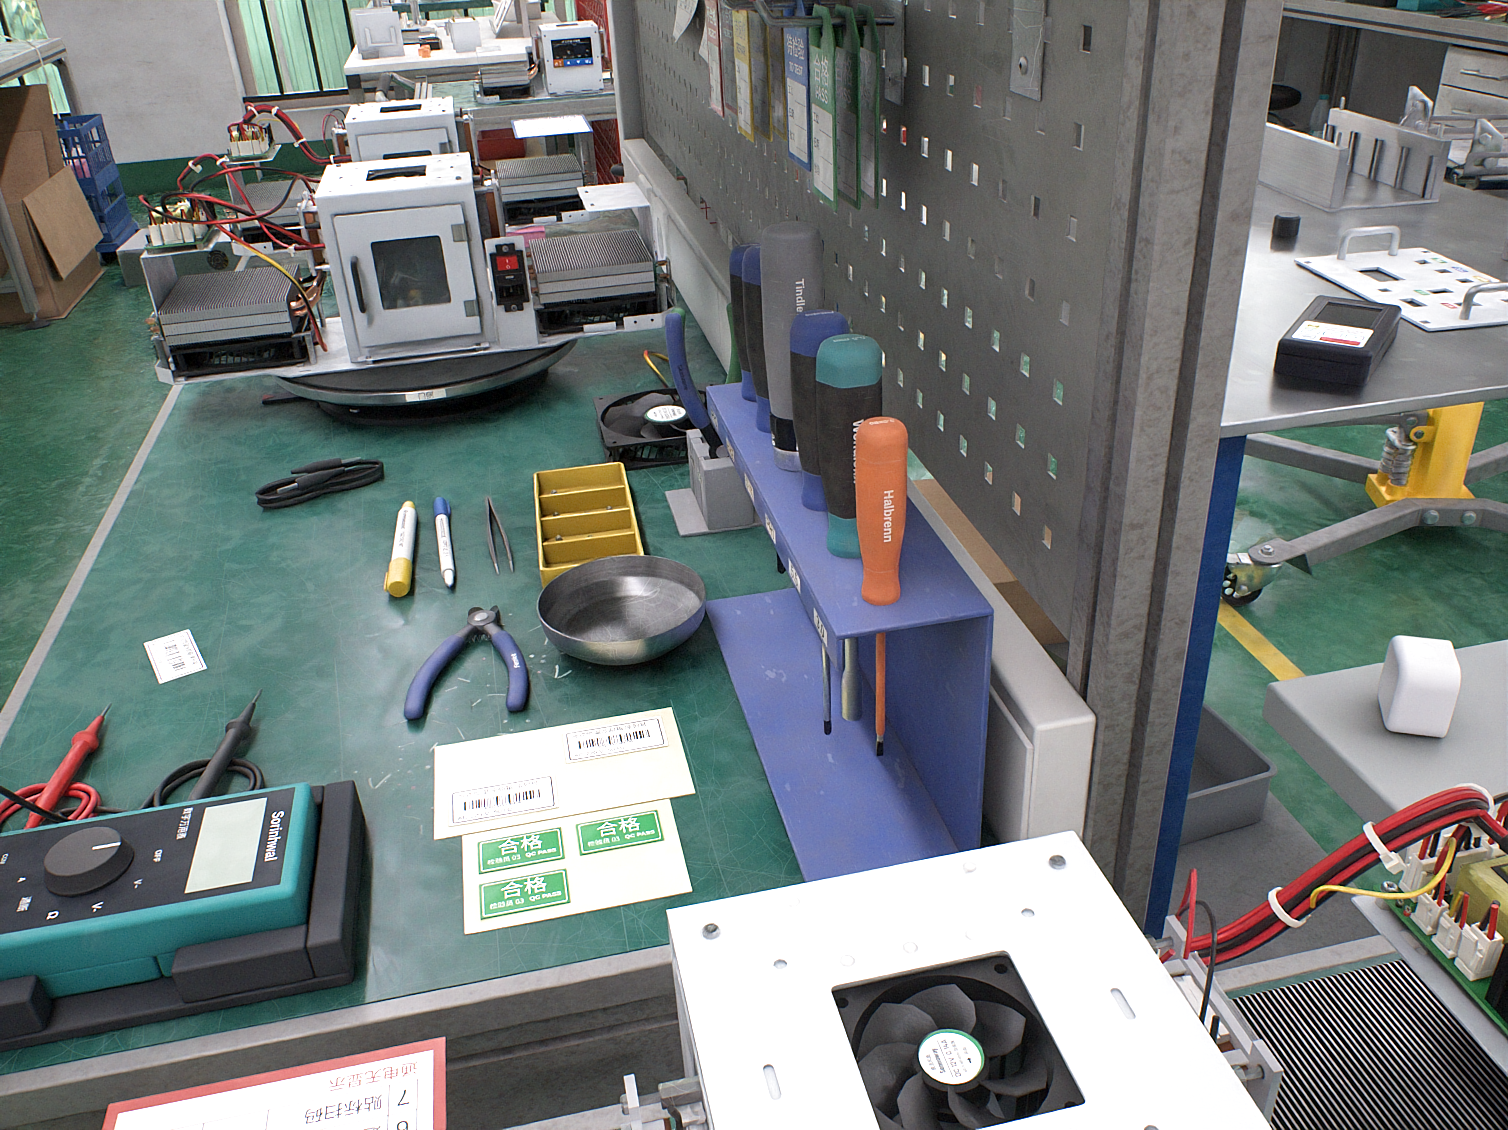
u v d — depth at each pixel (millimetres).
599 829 668
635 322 1239
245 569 946
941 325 712
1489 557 2429
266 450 1145
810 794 678
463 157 1228
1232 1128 318
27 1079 543
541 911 618
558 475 1026
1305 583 2376
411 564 920
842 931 384
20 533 2823
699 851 652
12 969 558
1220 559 1007
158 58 5767
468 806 690
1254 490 2725
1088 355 536
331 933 572
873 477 512
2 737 769
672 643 783
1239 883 1418
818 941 381
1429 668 714
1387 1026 454
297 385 1156
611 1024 602
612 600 859
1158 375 490
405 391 1129
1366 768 714
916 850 636
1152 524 525
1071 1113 325
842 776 690
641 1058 690
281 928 576
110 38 5686
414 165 1205
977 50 603
